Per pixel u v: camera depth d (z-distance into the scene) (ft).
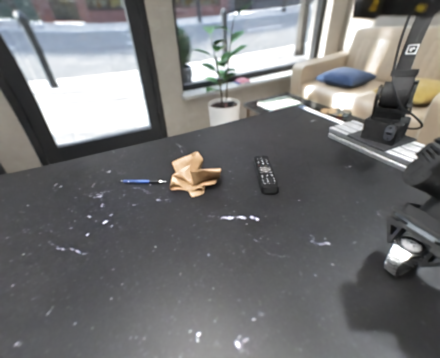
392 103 2.784
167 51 7.517
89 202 2.650
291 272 1.901
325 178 2.806
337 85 8.106
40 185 2.932
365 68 8.749
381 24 8.827
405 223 1.792
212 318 1.665
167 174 2.997
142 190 2.770
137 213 2.480
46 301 1.839
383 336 1.584
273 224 2.285
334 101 7.774
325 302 1.725
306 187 2.692
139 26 7.037
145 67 7.502
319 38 9.980
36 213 2.560
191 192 2.694
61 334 1.667
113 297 1.815
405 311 1.694
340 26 9.822
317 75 8.945
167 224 2.341
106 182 2.921
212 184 2.800
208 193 2.676
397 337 1.586
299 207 2.450
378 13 1.273
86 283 1.915
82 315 1.738
